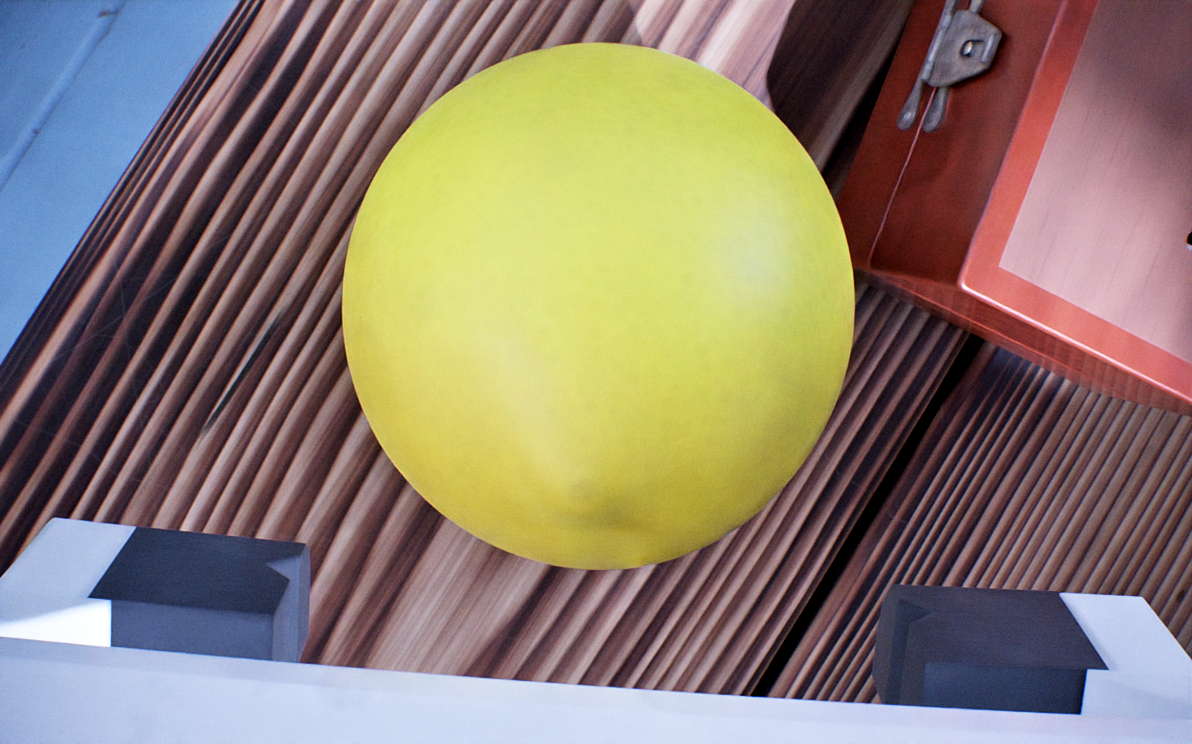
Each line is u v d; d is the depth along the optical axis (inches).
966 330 13.50
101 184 14.85
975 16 12.42
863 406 13.46
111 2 18.06
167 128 11.84
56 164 16.22
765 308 9.93
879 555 13.64
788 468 10.49
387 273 10.15
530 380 9.72
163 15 16.18
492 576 12.61
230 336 11.80
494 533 10.38
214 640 4.53
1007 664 4.56
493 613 12.65
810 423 10.45
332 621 12.25
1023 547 14.08
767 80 12.90
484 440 9.90
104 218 11.84
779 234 10.09
